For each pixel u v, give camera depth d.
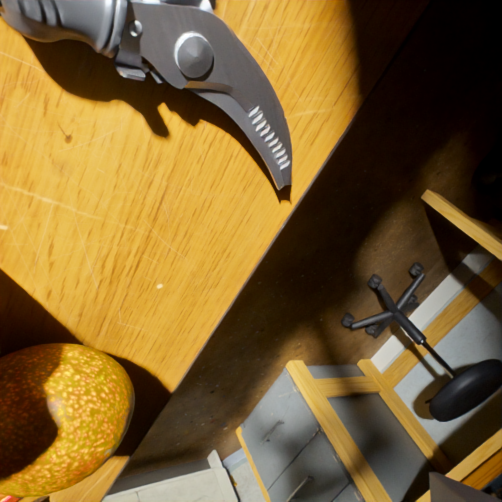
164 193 0.241
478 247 2.178
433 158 1.584
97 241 0.242
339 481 1.787
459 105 1.466
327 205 1.484
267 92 0.216
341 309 1.996
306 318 1.905
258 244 0.304
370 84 0.260
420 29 1.203
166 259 0.273
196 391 1.869
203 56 0.188
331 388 2.110
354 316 2.097
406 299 1.997
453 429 2.175
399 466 1.992
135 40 0.176
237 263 0.306
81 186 0.218
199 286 0.304
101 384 0.242
